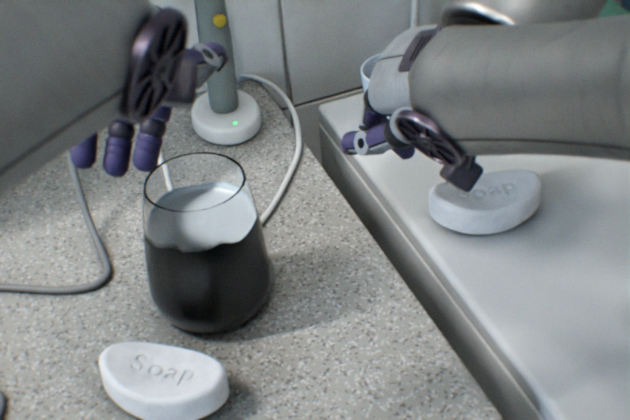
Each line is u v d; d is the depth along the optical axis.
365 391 0.835
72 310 0.930
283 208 1.012
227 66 1.075
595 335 0.874
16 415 0.845
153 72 0.435
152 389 0.819
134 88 0.425
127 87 0.424
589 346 0.866
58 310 0.932
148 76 0.433
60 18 0.392
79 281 0.958
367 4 1.194
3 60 0.365
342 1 1.182
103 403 0.847
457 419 0.807
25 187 1.069
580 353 0.861
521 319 0.894
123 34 0.416
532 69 0.563
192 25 1.137
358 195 1.110
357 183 1.102
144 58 0.422
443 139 0.644
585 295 0.909
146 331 0.904
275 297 0.922
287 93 1.218
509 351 0.871
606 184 1.018
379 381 0.842
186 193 0.904
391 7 1.206
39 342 0.904
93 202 1.042
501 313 0.901
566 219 0.985
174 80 0.462
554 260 0.945
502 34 0.605
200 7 1.041
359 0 1.189
